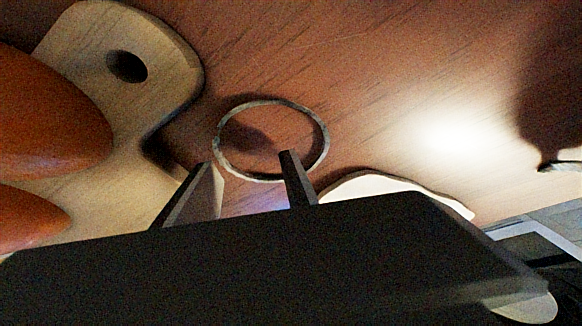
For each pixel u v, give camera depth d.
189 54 0.072
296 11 0.072
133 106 0.081
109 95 0.078
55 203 0.124
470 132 0.111
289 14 0.073
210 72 0.086
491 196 0.153
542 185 0.146
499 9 0.073
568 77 0.091
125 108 0.082
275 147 0.115
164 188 0.117
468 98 0.097
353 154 0.121
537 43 0.081
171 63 0.070
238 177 0.132
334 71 0.087
